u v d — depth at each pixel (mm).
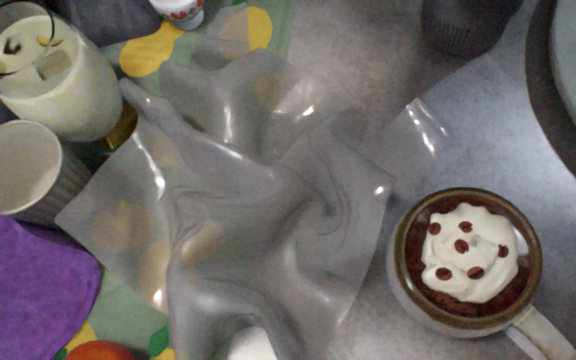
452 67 493
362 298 435
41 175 478
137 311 452
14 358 447
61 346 446
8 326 457
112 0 527
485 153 463
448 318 343
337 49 513
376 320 429
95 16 529
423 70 495
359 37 514
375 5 524
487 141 466
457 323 343
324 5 531
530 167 454
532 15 501
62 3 544
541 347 345
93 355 391
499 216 368
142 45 539
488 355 411
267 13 534
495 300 353
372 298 434
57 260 471
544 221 439
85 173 448
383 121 483
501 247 356
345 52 511
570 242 431
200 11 536
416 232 373
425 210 377
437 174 462
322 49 515
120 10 528
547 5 502
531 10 503
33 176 471
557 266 426
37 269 469
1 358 448
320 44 517
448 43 479
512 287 354
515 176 453
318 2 533
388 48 507
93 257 451
